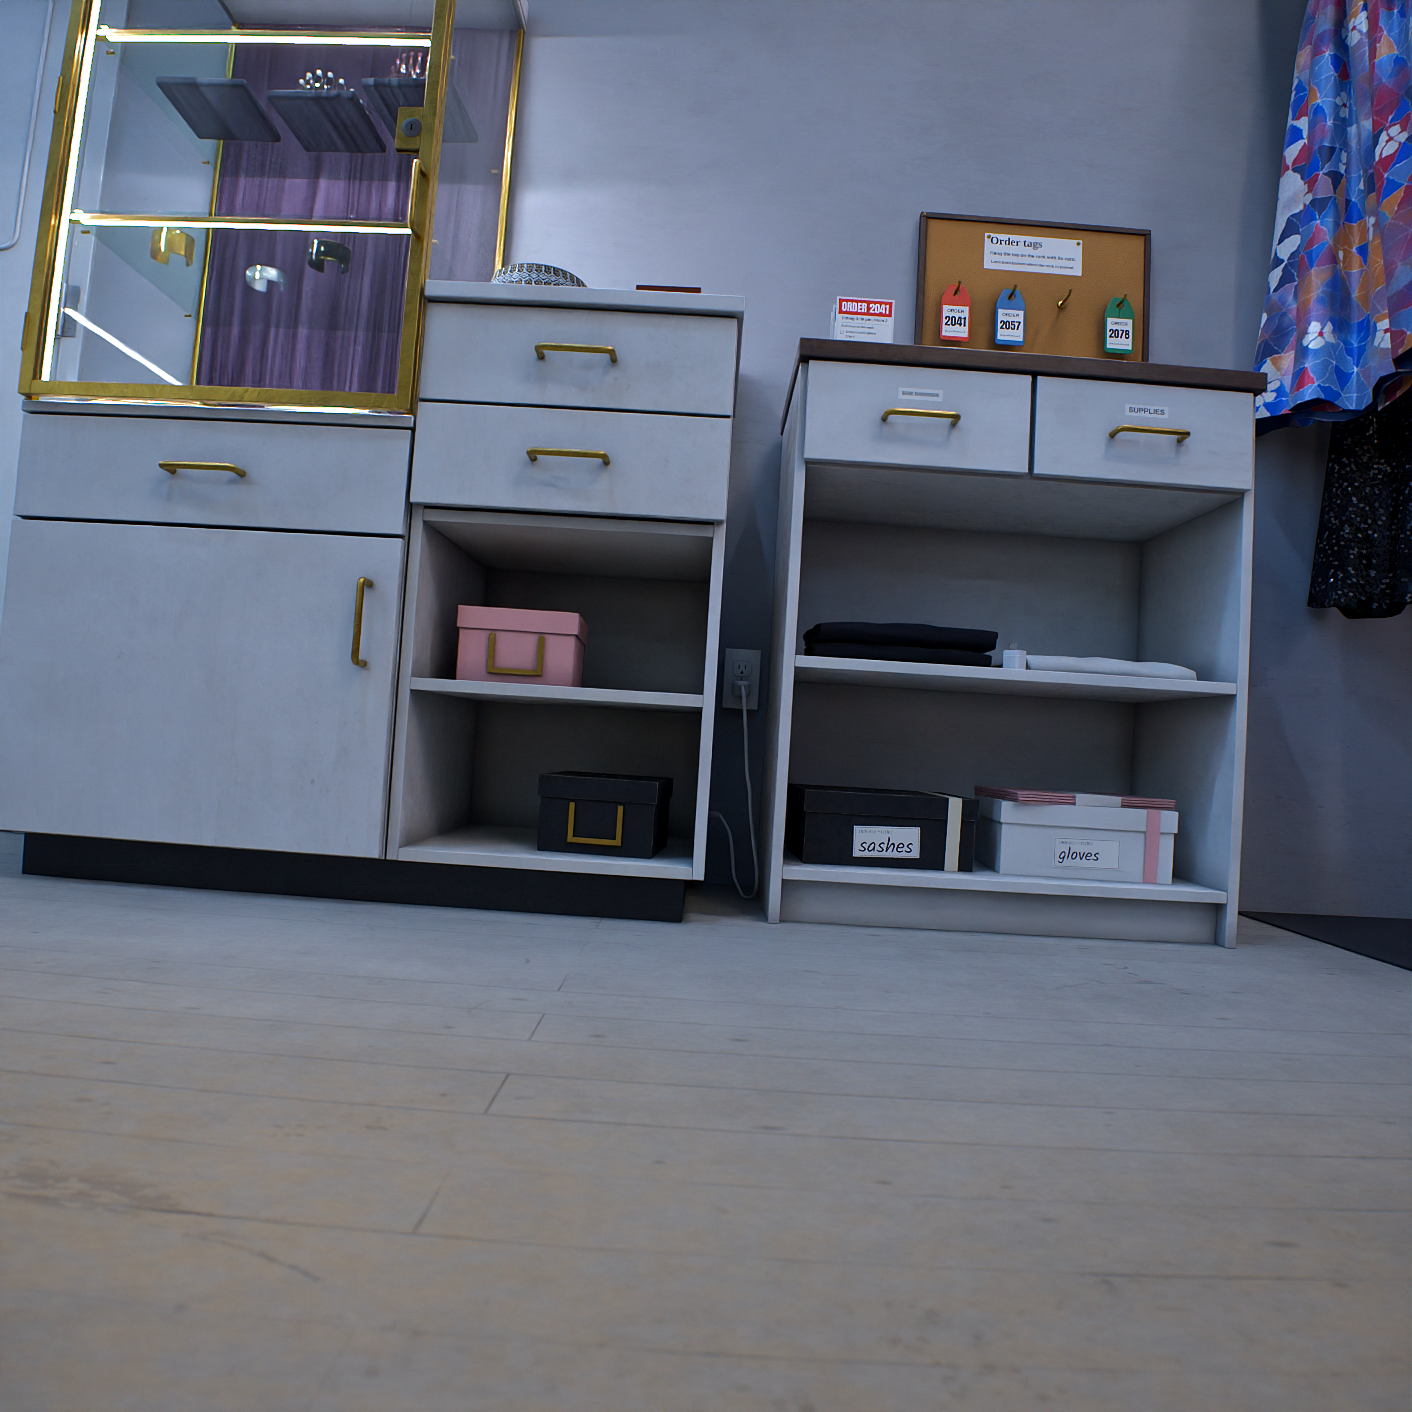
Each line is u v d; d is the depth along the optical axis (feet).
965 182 6.148
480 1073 2.430
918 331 6.037
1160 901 4.829
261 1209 1.666
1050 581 5.987
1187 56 6.180
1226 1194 1.952
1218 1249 1.719
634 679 5.957
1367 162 5.030
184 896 4.409
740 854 5.986
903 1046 2.876
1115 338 5.957
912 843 4.992
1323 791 5.990
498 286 4.535
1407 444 5.365
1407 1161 2.145
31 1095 2.055
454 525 4.686
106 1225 1.562
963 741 5.950
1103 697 5.608
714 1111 2.281
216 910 4.157
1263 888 5.968
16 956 3.157
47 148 6.170
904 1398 1.276
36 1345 1.239
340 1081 2.303
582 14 6.201
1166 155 6.153
